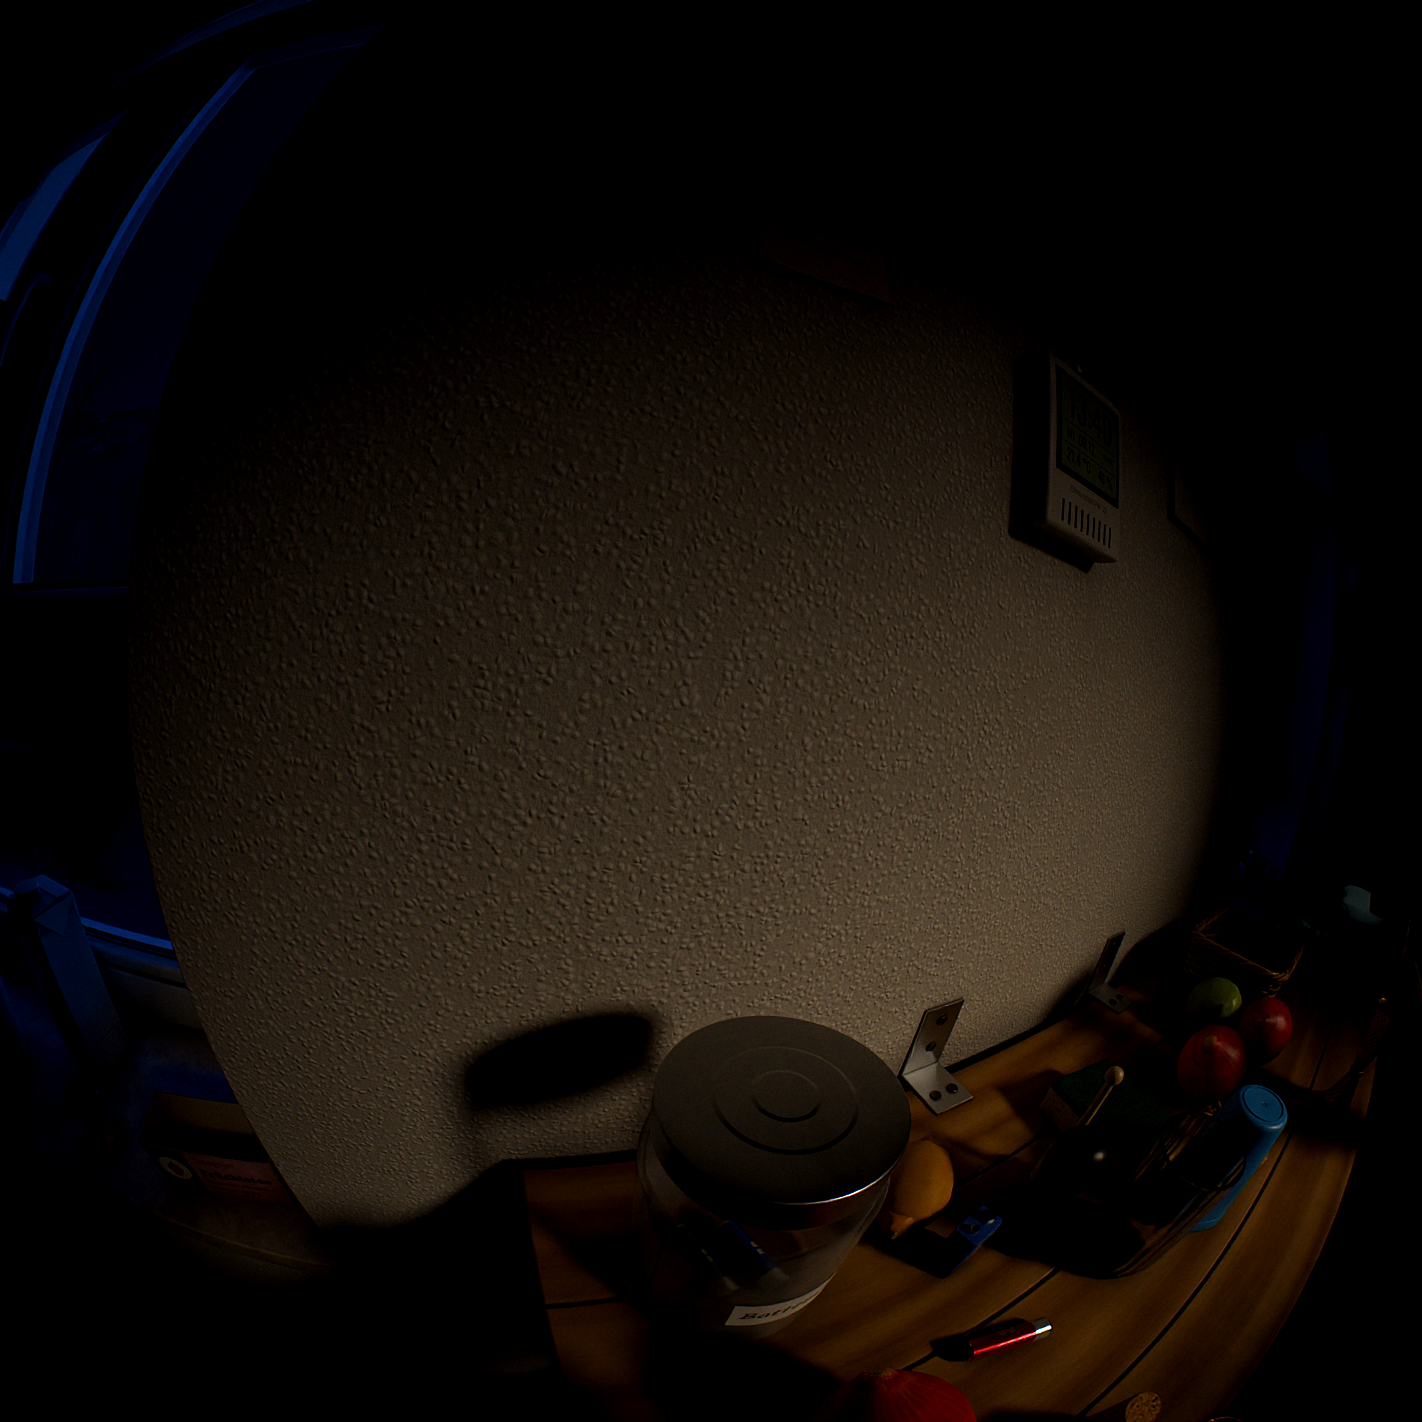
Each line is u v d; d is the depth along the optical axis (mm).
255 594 155
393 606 178
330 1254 195
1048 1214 180
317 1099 197
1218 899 756
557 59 121
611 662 213
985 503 263
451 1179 236
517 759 207
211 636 150
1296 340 633
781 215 187
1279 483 977
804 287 202
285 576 159
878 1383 82
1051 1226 182
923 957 320
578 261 168
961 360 240
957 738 287
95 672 247
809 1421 75
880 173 197
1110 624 327
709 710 231
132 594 129
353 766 183
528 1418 270
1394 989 937
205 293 106
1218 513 376
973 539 264
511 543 189
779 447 217
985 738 296
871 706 261
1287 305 600
